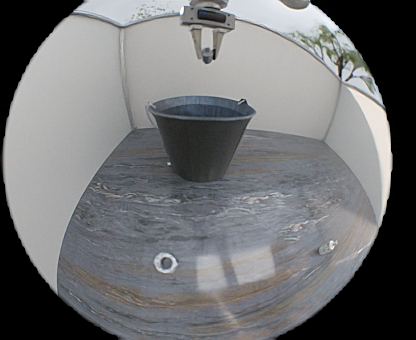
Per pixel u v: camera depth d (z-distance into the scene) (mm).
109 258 169
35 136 90
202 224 277
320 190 327
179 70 527
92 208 271
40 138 112
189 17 122
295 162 483
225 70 527
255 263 183
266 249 207
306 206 284
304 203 296
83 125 307
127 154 509
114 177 390
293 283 104
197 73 542
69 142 245
